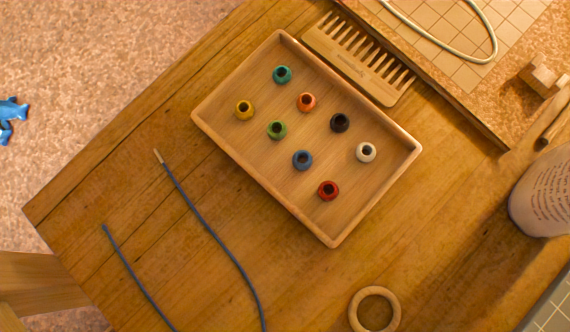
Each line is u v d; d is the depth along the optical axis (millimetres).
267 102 432
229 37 457
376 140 420
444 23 436
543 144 421
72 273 408
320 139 422
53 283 469
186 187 423
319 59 425
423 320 388
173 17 1297
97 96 1249
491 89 419
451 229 406
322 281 399
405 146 417
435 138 426
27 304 443
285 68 423
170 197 421
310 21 458
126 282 404
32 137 1228
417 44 431
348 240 407
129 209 420
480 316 387
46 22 1314
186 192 422
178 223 415
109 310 399
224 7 1298
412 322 388
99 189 425
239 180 423
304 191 412
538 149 420
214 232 412
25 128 1236
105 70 1267
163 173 427
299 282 400
